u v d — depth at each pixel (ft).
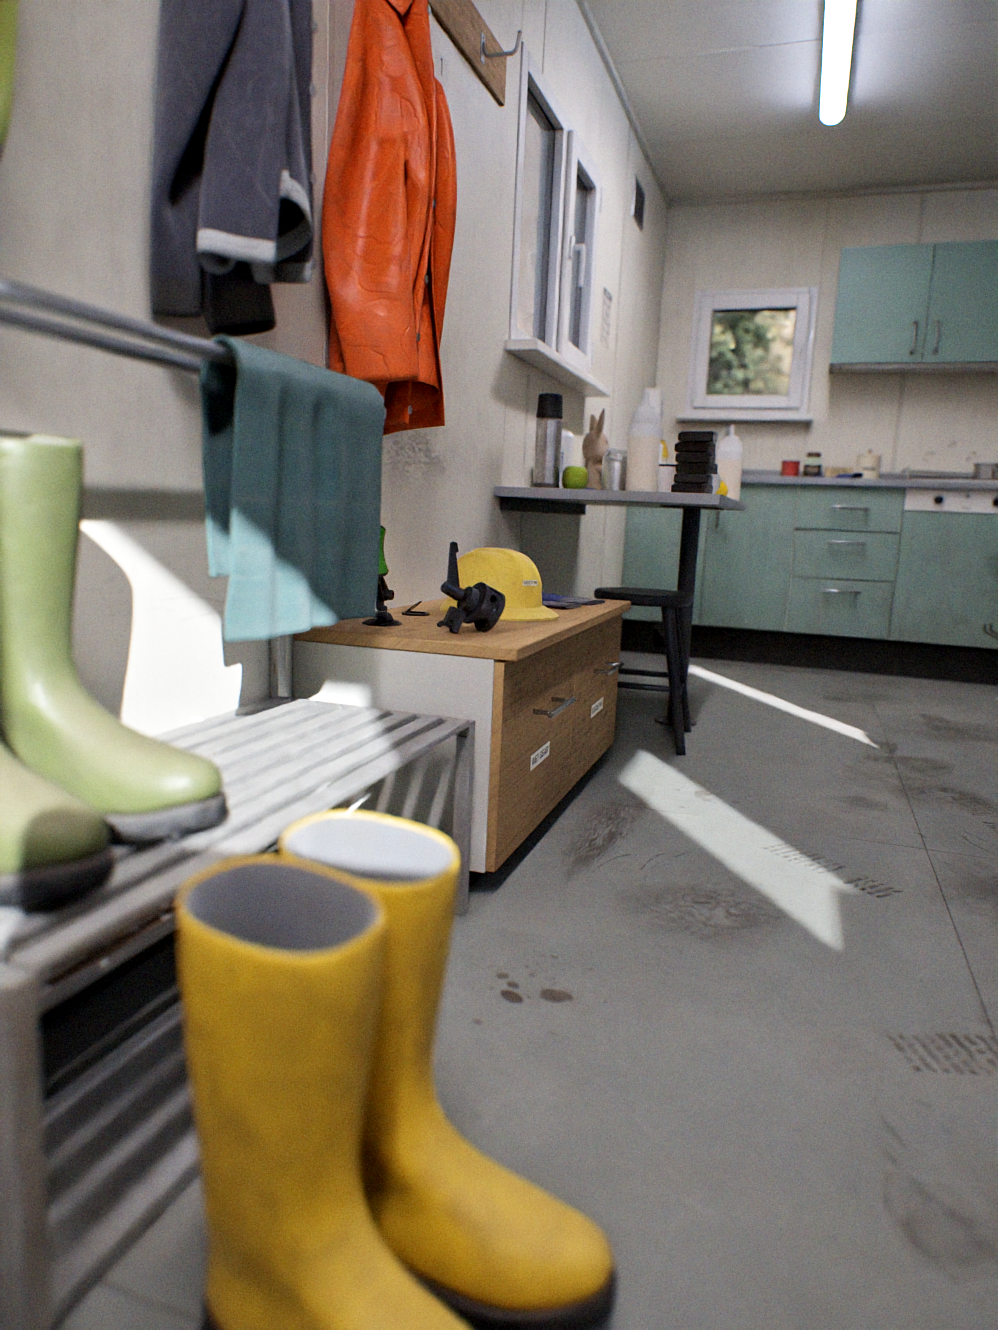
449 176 5.154
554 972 4.312
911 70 10.539
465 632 5.313
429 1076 2.540
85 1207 2.745
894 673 13.593
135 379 3.846
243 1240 2.117
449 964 4.343
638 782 7.494
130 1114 3.167
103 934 2.251
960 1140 3.247
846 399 14.796
